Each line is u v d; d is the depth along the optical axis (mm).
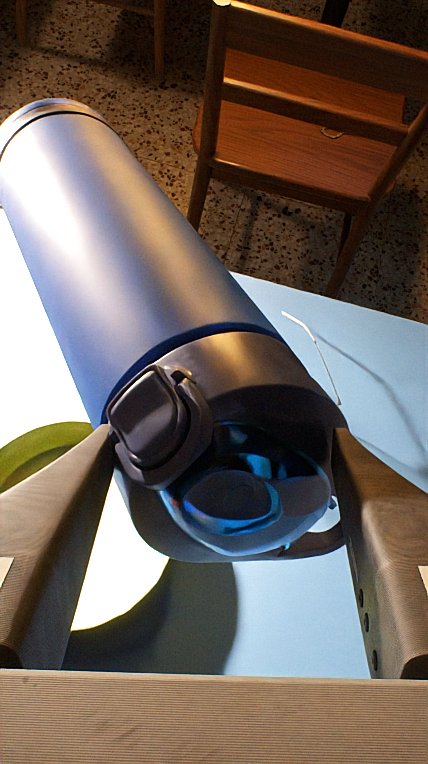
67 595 137
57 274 238
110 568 649
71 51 1926
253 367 178
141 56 1956
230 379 174
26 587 118
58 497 146
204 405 165
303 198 1306
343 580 680
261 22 921
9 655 107
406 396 779
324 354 787
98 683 96
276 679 97
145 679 96
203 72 1963
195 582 659
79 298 221
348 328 807
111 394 193
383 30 2156
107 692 94
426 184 1897
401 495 148
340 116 1070
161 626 638
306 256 1733
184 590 655
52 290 240
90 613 624
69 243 239
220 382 173
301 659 643
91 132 300
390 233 1804
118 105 1863
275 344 194
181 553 198
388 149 1311
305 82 1358
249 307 209
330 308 816
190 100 1908
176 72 1947
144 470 170
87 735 88
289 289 819
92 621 611
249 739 88
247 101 1087
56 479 155
